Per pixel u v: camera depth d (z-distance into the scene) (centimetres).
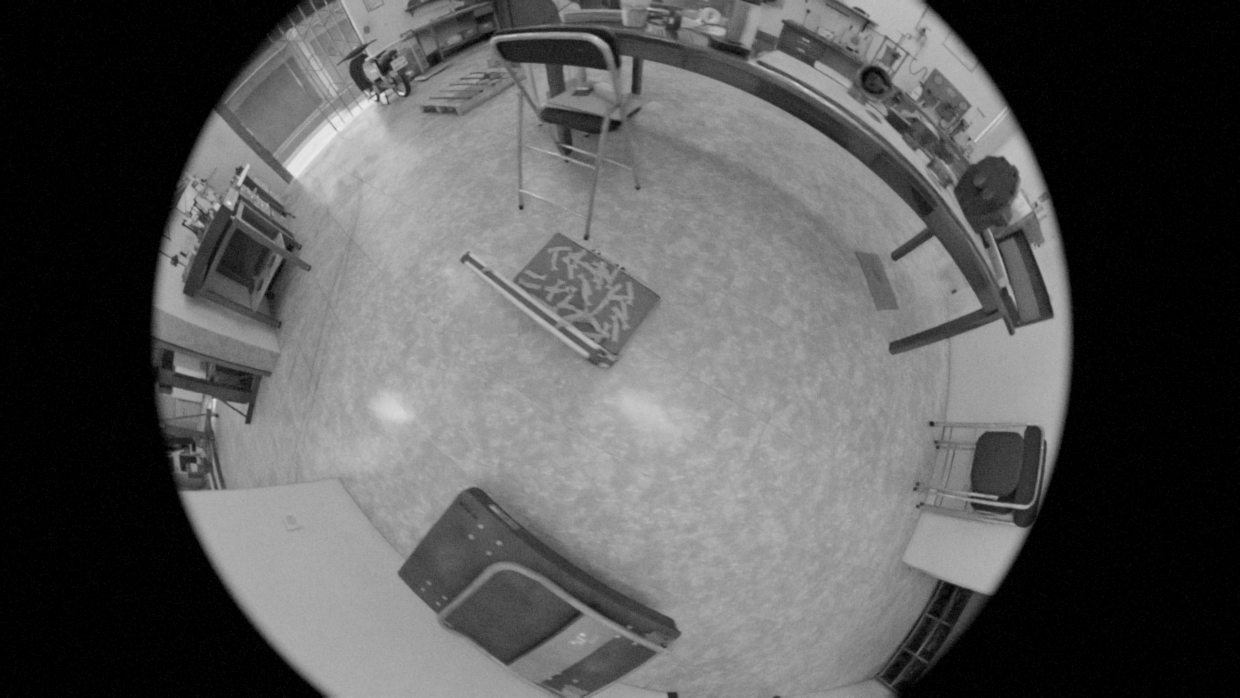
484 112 146.2
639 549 76.2
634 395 91.7
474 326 98.2
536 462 84.9
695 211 114.1
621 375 93.6
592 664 45.4
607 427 88.7
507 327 98.1
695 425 88.8
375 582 46.8
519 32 39.1
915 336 77.8
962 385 75.9
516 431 87.8
